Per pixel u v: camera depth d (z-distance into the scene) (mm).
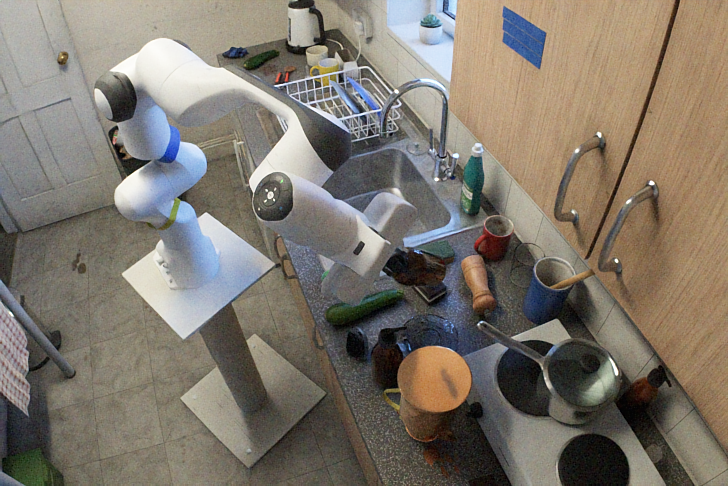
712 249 433
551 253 1245
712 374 463
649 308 549
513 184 1329
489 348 1053
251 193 763
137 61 786
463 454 967
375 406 1050
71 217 2822
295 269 1315
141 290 1364
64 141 2479
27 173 2507
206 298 1343
